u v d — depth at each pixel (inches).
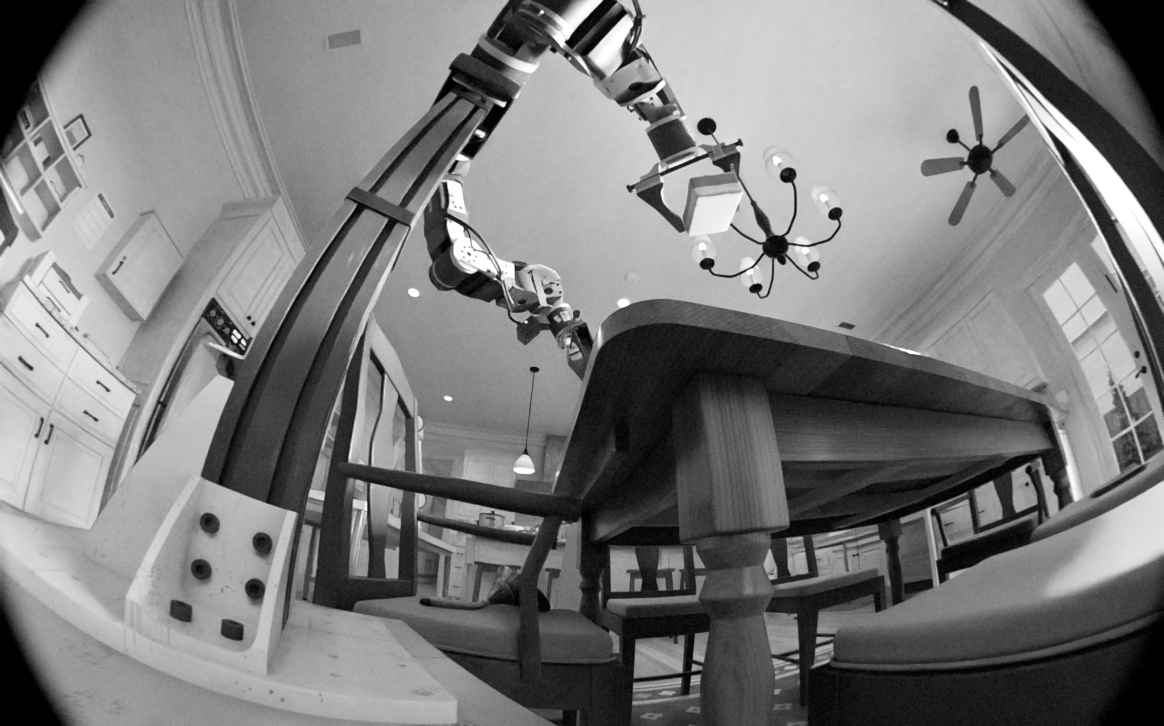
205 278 56.01
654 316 11.77
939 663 5.24
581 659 14.92
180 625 2.25
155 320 47.71
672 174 91.41
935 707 4.42
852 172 80.38
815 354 12.61
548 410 220.25
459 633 15.20
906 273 109.19
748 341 12.18
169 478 4.01
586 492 24.77
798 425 14.41
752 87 66.16
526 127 80.47
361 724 2.95
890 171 76.16
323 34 48.69
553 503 17.65
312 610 7.67
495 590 23.59
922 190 77.70
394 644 6.77
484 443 253.29
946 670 4.99
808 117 69.68
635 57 11.68
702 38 57.47
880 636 7.88
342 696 3.10
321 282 7.87
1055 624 2.35
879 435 14.92
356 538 40.62
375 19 49.45
